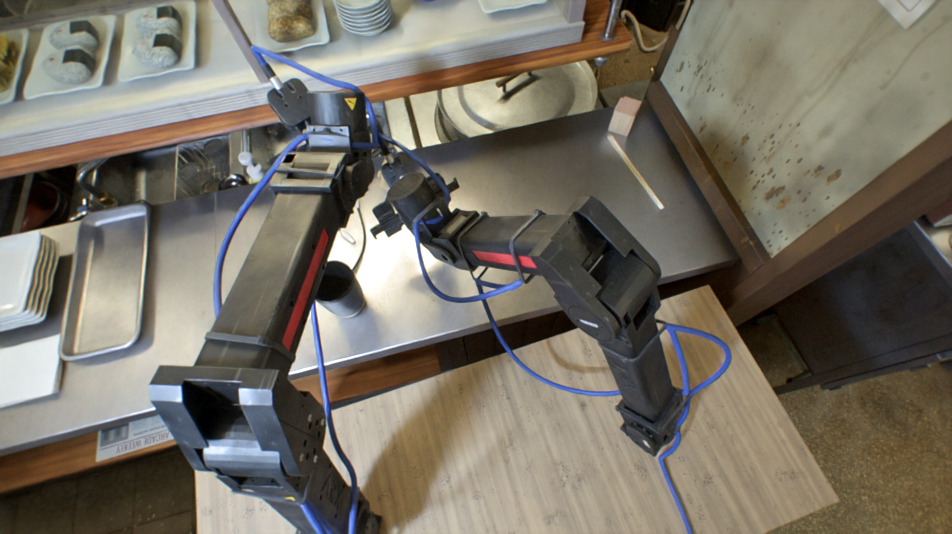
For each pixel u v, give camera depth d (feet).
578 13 2.516
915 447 5.067
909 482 4.912
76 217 2.998
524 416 2.275
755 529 2.039
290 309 1.126
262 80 2.375
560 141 3.106
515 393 2.327
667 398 1.790
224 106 2.439
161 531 4.826
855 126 1.820
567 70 4.356
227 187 3.136
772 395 2.301
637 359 1.481
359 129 1.597
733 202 2.625
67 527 4.858
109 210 2.829
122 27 2.650
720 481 2.129
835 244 2.099
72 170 3.886
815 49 1.910
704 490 2.113
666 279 2.681
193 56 2.423
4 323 2.436
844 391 5.354
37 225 4.007
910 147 1.638
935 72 1.506
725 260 2.677
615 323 1.289
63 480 5.020
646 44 8.127
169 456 5.167
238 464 1.074
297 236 1.234
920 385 5.369
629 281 1.317
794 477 2.131
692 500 2.095
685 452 2.188
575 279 1.266
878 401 5.296
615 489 2.121
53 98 2.397
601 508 2.087
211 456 1.071
